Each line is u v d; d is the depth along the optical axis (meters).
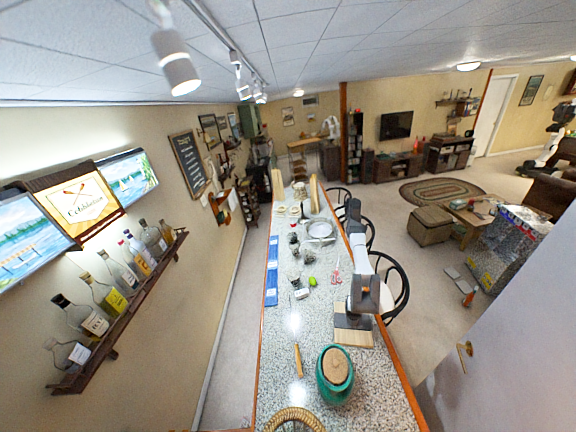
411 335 1.497
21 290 0.496
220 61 0.807
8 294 0.468
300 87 3.253
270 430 0.464
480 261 1.721
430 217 2.193
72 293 0.635
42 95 0.554
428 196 3.318
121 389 0.760
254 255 2.829
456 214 2.116
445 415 0.776
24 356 0.481
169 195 1.342
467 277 1.811
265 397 0.605
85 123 0.751
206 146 2.103
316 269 1.089
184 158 1.593
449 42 1.065
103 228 0.731
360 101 3.616
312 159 6.577
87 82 0.577
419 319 1.591
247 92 0.765
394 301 1.090
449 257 2.084
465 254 2.063
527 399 0.418
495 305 0.579
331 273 1.043
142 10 0.335
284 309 0.902
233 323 1.918
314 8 0.498
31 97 0.540
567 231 0.371
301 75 1.809
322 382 0.533
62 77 0.485
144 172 1.017
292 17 0.533
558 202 2.025
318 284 0.996
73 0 0.260
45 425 0.499
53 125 0.626
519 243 1.441
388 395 0.547
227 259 2.353
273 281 1.055
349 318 0.724
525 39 1.112
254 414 0.566
